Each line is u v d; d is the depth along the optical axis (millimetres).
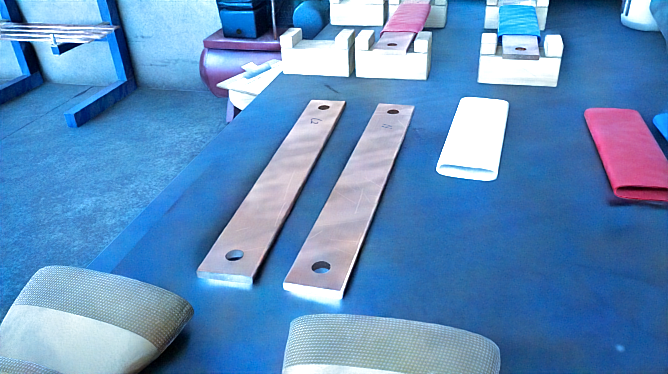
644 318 318
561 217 407
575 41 766
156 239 407
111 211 2100
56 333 293
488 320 322
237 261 370
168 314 305
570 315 322
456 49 760
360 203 425
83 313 301
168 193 464
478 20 883
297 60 692
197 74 3101
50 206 2152
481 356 266
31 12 3174
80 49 3221
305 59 688
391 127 540
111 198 2183
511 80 634
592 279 348
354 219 407
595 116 526
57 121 2879
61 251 1895
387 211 425
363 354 266
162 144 2583
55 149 2591
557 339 307
